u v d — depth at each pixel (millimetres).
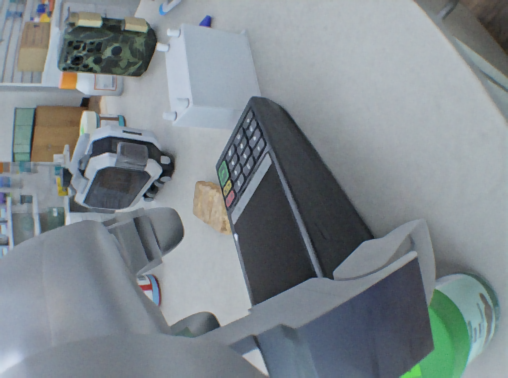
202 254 458
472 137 202
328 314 72
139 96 630
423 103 229
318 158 303
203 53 342
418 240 106
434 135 224
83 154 490
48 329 52
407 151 241
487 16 935
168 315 547
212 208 404
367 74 265
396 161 248
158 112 561
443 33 214
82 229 90
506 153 183
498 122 187
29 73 2332
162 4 542
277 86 345
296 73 325
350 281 83
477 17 965
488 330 168
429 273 107
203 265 456
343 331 73
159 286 568
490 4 917
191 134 476
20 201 3489
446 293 168
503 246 185
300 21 318
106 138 449
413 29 230
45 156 4916
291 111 331
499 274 186
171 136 523
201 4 461
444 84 215
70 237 83
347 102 281
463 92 205
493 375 179
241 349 71
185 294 498
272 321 76
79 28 494
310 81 312
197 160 464
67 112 4728
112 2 2444
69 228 94
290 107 332
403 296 80
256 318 80
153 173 484
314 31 305
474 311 163
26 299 59
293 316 75
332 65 292
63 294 61
